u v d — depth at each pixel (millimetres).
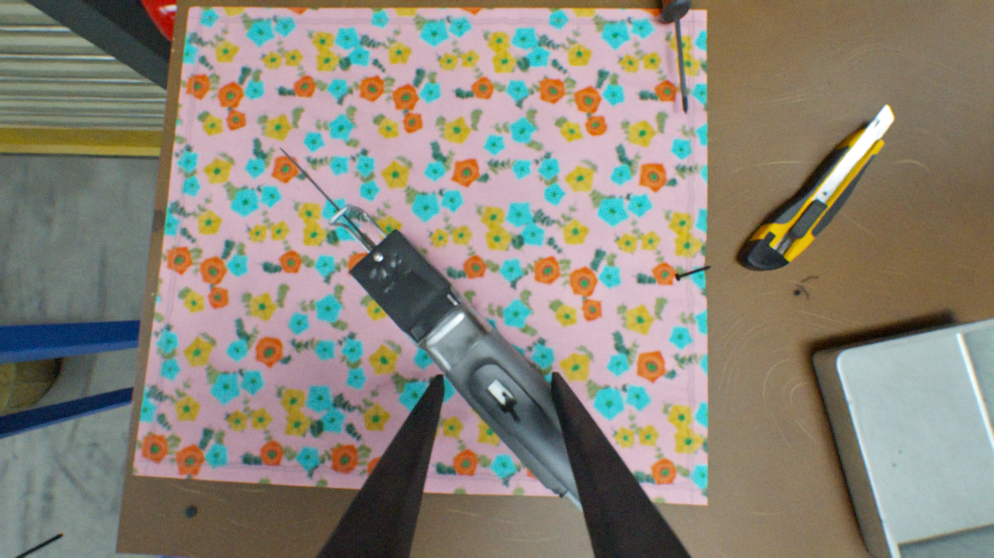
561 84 241
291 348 232
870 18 241
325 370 230
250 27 250
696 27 242
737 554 216
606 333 227
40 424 597
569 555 218
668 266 230
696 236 231
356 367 230
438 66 244
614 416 223
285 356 231
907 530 214
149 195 1143
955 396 219
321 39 248
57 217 1145
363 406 228
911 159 232
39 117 983
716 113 238
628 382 225
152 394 231
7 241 1142
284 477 225
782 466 219
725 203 233
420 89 243
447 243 235
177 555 224
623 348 227
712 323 227
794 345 225
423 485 135
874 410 219
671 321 227
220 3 253
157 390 231
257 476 226
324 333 232
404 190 238
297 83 246
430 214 236
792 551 215
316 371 230
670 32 242
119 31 606
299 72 246
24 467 1084
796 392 223
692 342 226
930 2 241
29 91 843
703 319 227
